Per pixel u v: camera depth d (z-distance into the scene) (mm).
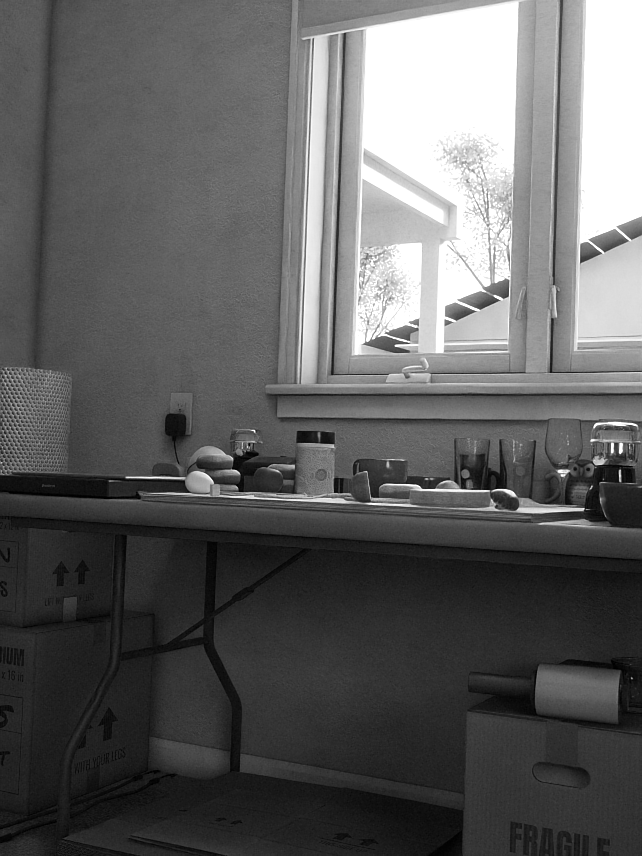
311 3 2809
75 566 2747
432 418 2614
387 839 2159
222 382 2917
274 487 2361
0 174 3104
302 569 2773
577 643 2435
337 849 2091
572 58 2630
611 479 1849
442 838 2176
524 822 1734
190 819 2252
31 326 3220
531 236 2625
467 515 1780
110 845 2121
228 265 2928
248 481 2606
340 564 2723
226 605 2402
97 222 3149
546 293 2600
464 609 2564
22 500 2209
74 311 3172
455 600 2576
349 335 2875
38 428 2736
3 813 2535
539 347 2601
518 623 2501
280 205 2862
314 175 2850
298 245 2821
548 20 2634
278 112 2880
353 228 2886
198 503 2027
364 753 2665
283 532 1926
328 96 2909
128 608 3023
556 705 1715
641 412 2384
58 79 3249
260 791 2511
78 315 3164
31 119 3209
